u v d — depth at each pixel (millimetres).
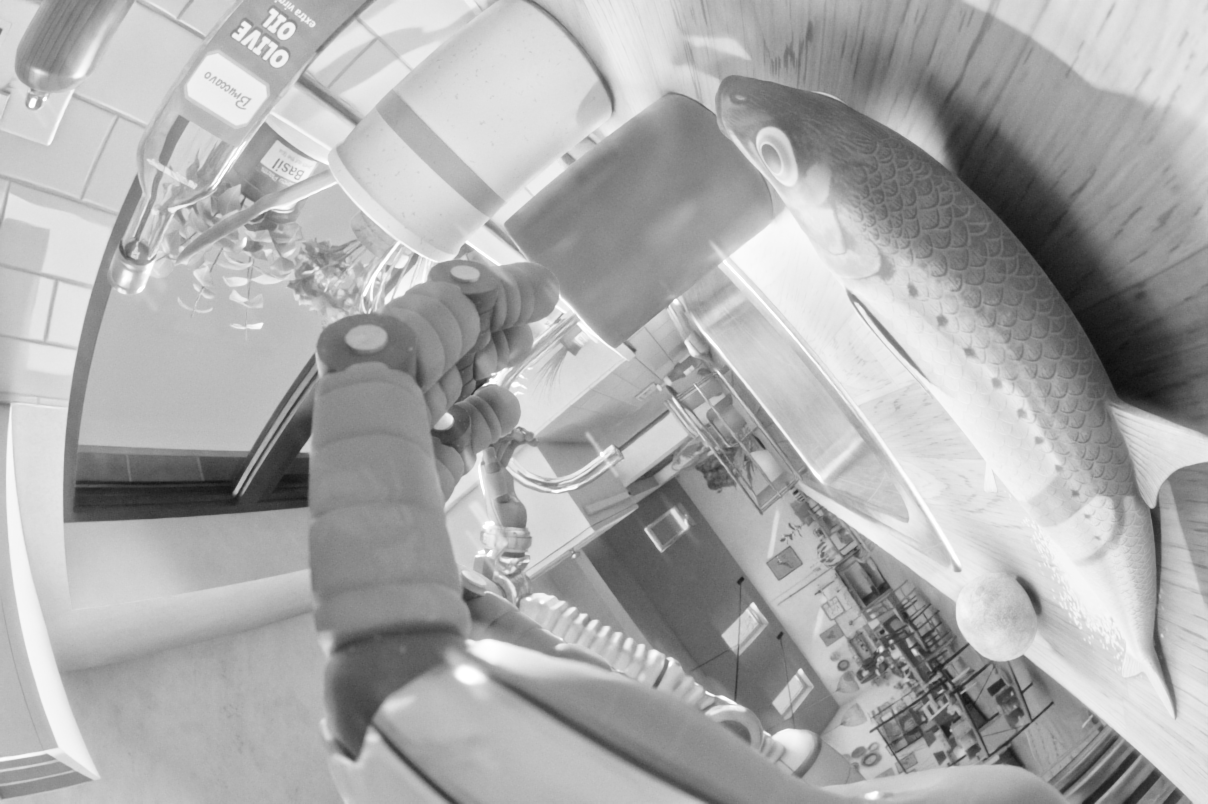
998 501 134
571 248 159
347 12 123
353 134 195
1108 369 50
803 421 694
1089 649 85
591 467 568
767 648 8735
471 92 183
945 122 58
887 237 63
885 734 5998
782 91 67
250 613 989
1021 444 63
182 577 661
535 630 73
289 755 888
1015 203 55
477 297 62
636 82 175
